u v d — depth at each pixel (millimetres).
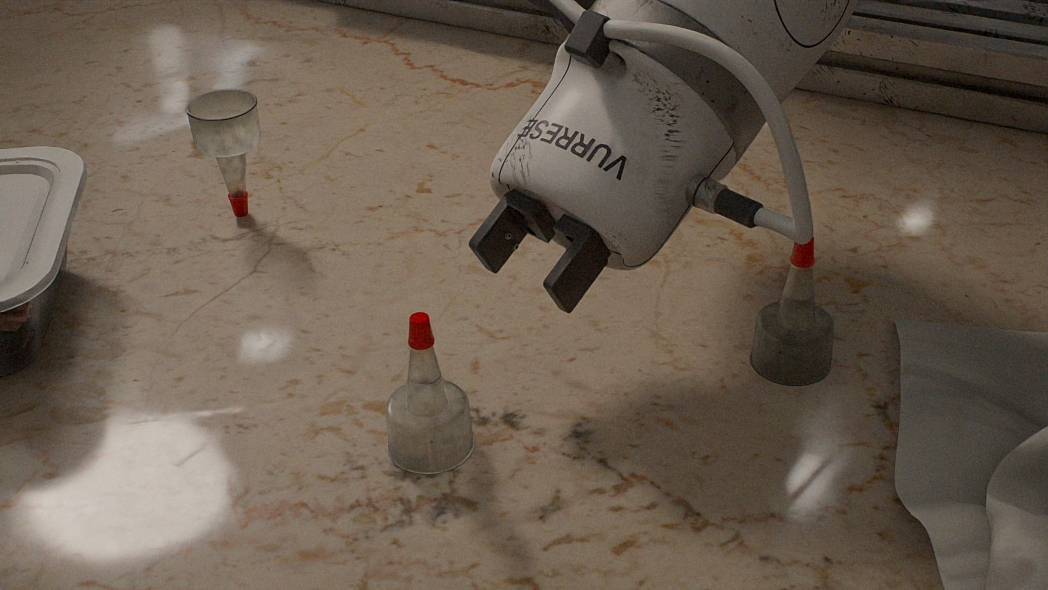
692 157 432
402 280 531
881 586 387
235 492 427
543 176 432
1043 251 539
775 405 459
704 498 420
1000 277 523
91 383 478
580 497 422
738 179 595
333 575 396
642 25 418
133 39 748
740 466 433
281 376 479
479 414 458
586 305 513
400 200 586
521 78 692
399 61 714
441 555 402
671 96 428
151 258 549
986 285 519
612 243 428
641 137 429
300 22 764
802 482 425
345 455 441
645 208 426
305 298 522
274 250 553
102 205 588
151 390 474
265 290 527
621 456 438
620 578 392
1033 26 635
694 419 453
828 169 601
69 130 652
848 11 466
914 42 629
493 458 439
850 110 651
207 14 777
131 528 414
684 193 433
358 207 581
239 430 454
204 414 462
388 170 610
